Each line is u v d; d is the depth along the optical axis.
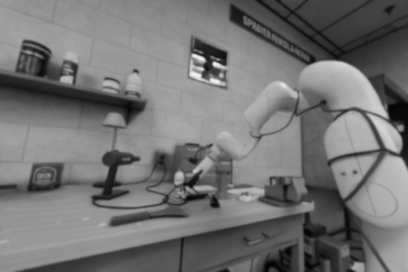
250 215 0.567
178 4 1.310
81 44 0.955
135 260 0.412
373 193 0.245
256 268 1.432
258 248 0.616
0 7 0.804
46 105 0.851
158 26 1.206
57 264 0.341
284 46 1.973
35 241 0.323
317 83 0.385
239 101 1.532
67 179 0.863
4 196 0.596
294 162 1.859
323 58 2.483
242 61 1.606
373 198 0.245
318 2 1.800
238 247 0.571
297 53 2.104
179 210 0.521
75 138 0.897
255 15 1.779
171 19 1.265
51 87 0.766
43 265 0.307
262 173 1.587
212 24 1.464
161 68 1.184
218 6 1.522
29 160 0.800
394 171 0.235
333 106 0.379
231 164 1.197
